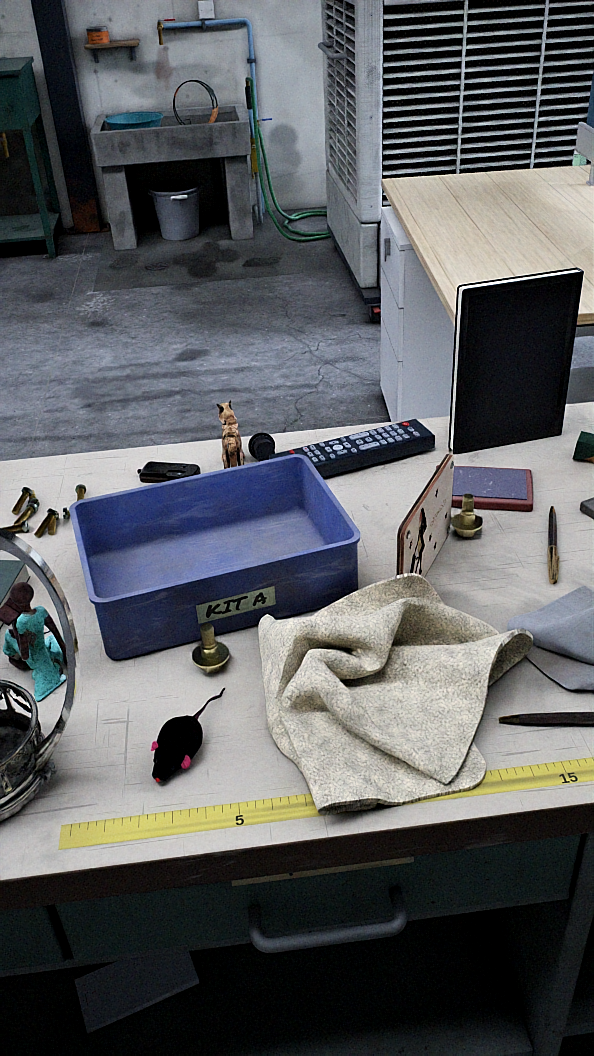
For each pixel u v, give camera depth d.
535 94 3.424
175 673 0.795
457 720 0.708
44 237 4.681
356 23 3.210
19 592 0.738
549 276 0.984
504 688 0.760
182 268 4.488
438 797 0.670
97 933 0.733
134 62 4.753
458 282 1.999
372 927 0.714
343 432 1.146
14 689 0.708
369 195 3.526
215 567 0.915
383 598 0.827
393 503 1.004
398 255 2.555
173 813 0.670
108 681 0.791
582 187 2.595
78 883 0.643
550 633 0.770
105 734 0.740
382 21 3.193
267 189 5.204
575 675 0.755
